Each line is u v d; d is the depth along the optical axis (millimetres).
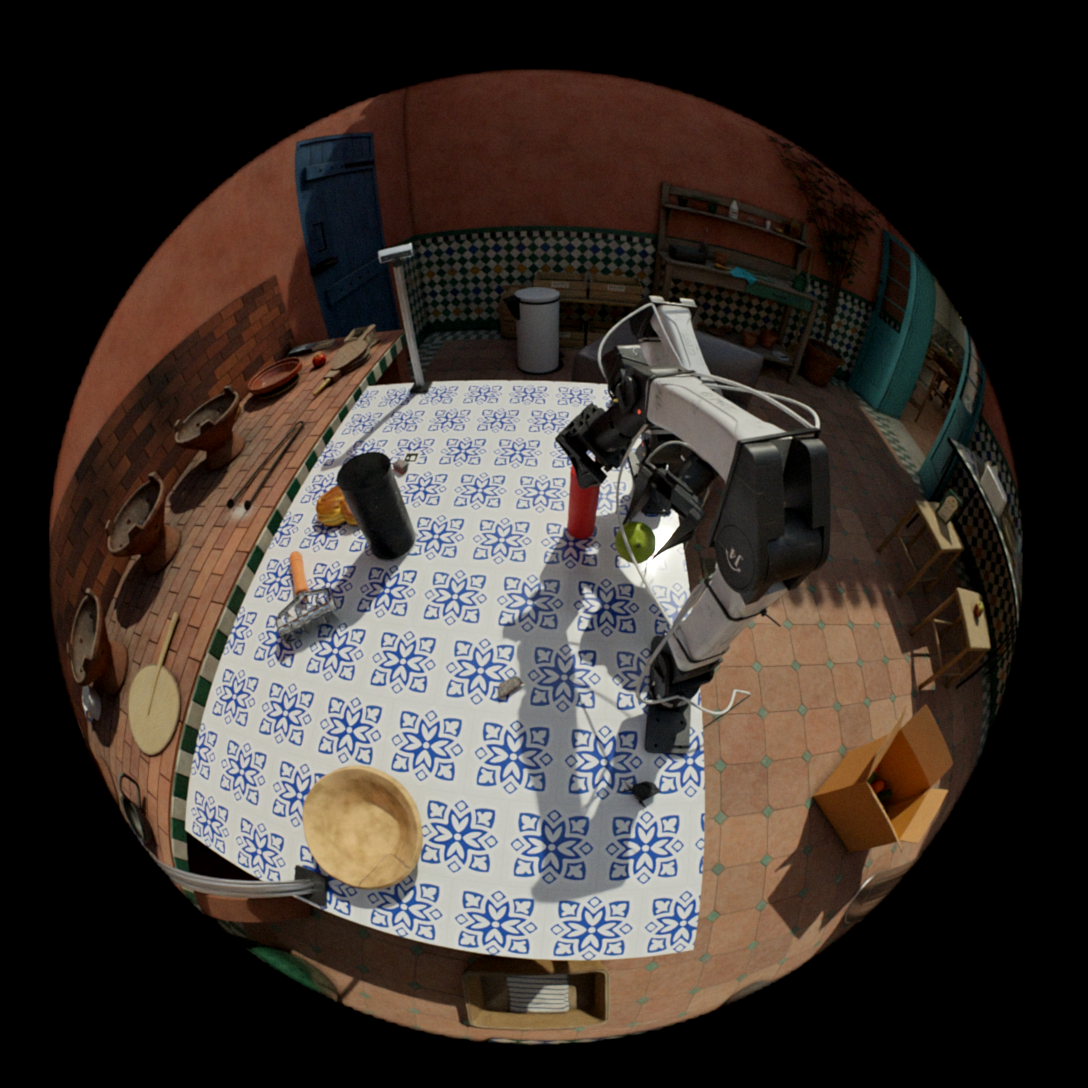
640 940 376
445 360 2970
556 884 444
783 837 1030
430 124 1632
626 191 2153
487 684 635
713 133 1444
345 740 571
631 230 2437
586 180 2116
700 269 2245
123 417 700
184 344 898
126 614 711
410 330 1004
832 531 1869
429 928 393
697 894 415
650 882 437
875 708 1271
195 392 1038
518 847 480
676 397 379
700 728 577
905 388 2446
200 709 629
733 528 305
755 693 1388
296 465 1016
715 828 1097
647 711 600
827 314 2451
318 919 856
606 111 1494
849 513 1953
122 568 791
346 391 1246
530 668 651
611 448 588
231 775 507
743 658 1481
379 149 1535
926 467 2095
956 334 3773
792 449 287
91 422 534
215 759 519
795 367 2708
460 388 1166
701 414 345
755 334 2889
